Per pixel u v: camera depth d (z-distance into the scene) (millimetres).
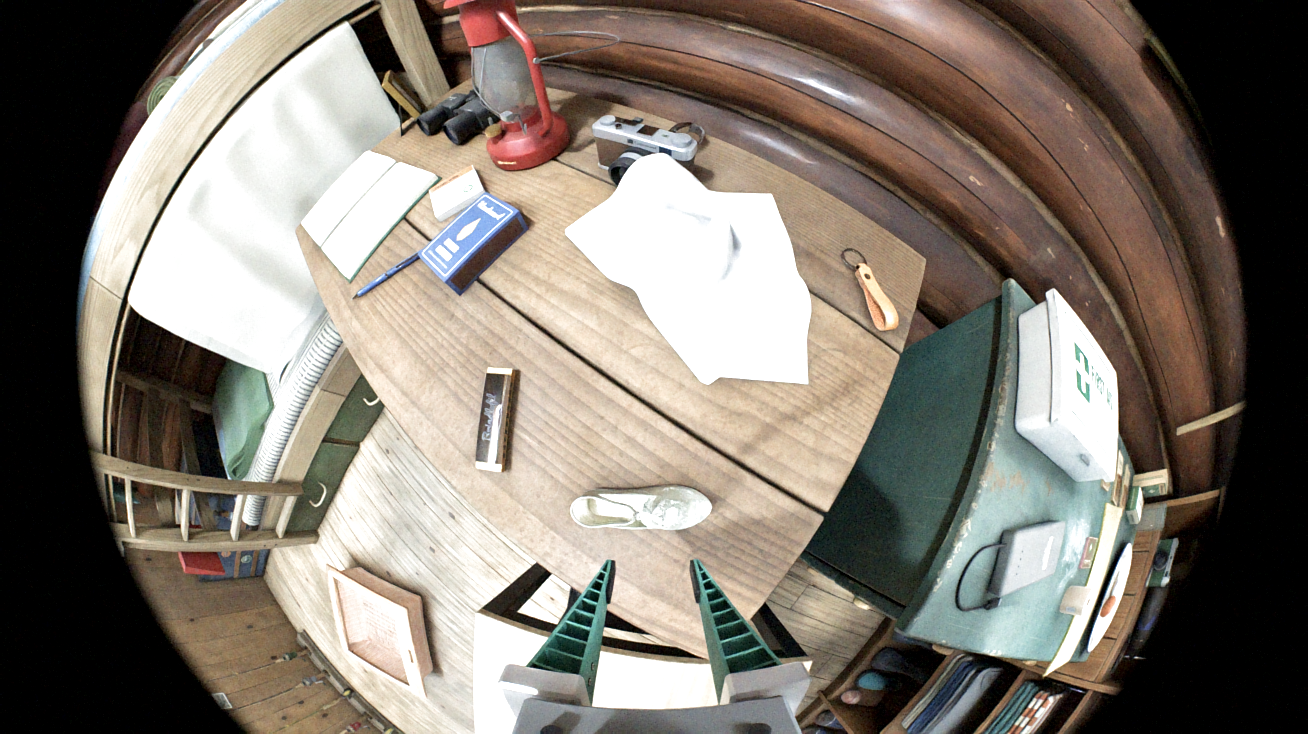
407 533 923
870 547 285
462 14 189
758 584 241
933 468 277
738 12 266
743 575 245
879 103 279
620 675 248
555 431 290
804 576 925
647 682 245
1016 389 215
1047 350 183
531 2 359
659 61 380
